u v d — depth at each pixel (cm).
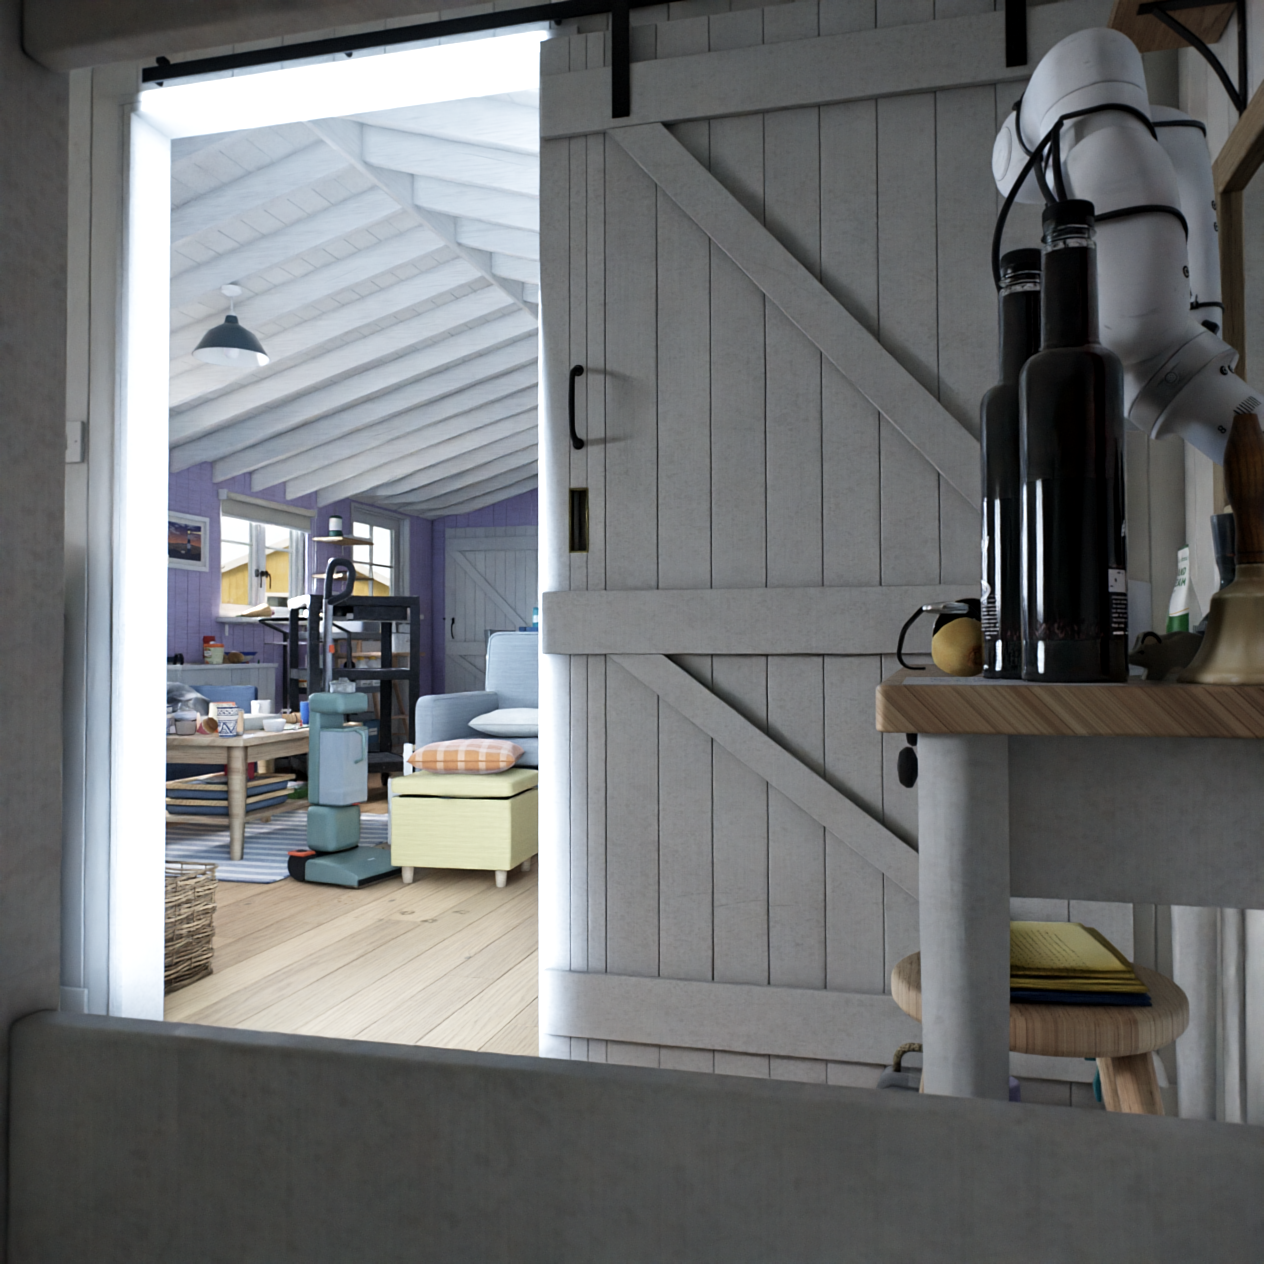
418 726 425.6
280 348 532.5
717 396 192.0
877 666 184.0
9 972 44.9
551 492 199.3
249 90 220.5
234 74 222.9
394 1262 40.1
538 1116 38.9
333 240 438.6
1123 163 76.2
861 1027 181.4
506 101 331.7
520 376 672.7
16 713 45.4
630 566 195.2
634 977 191.5
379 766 577.9
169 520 639.1
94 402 229.5
